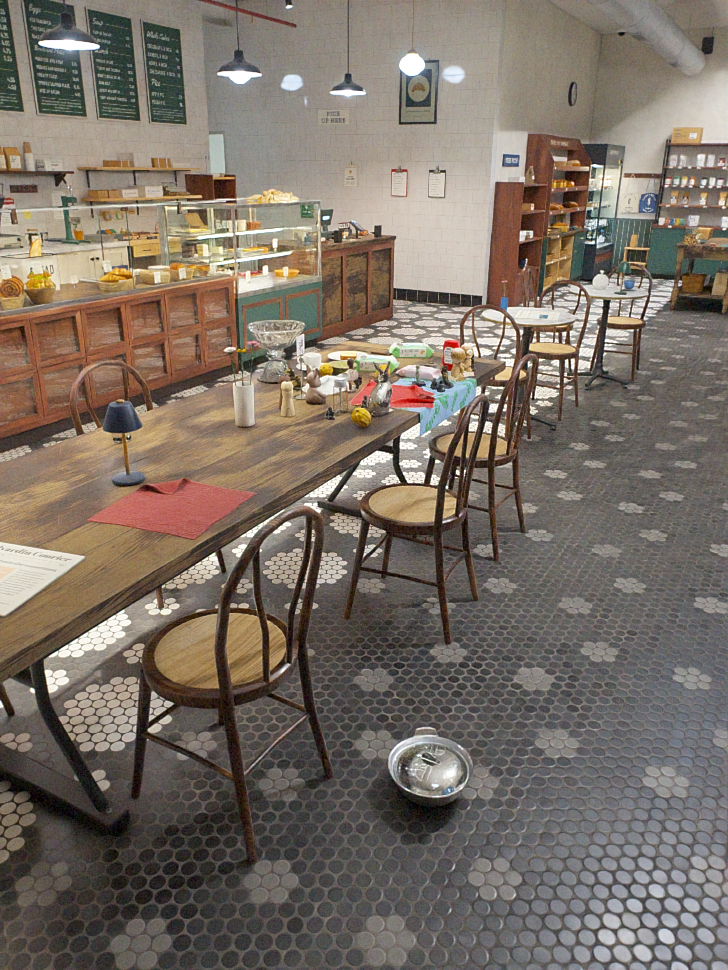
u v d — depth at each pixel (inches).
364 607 120.01
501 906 71.58
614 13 270.93
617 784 85.99
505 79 351.25
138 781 82.34
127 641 110.70
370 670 104.98
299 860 76.07
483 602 121.81
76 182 306.70
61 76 291.10
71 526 77.36
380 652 108.91
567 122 446.36
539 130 405.98
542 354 206.82
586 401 228.69
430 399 121.06
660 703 99.18
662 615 118.86
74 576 67.95
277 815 81.32
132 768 87.41
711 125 460.88
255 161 415.53
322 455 97.25
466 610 119.55
